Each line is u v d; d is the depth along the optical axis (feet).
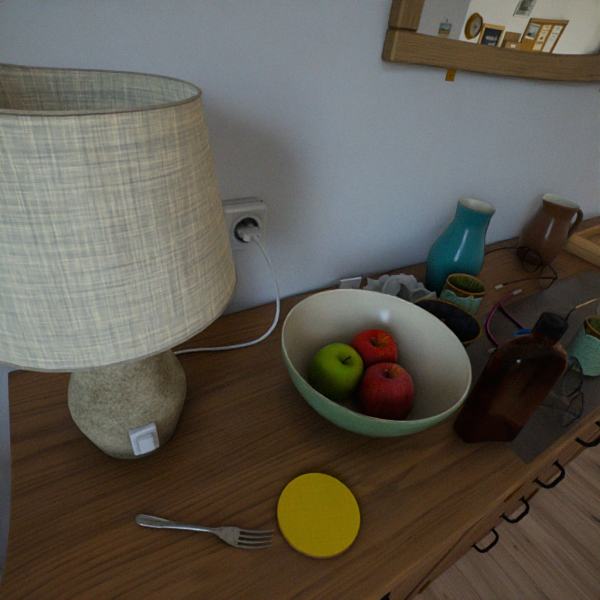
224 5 1.472
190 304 0.993
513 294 2.840
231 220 1.885
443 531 1.420
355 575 1.274
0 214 0.721
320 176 2.187
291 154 2.011
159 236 0.864
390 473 1.600
